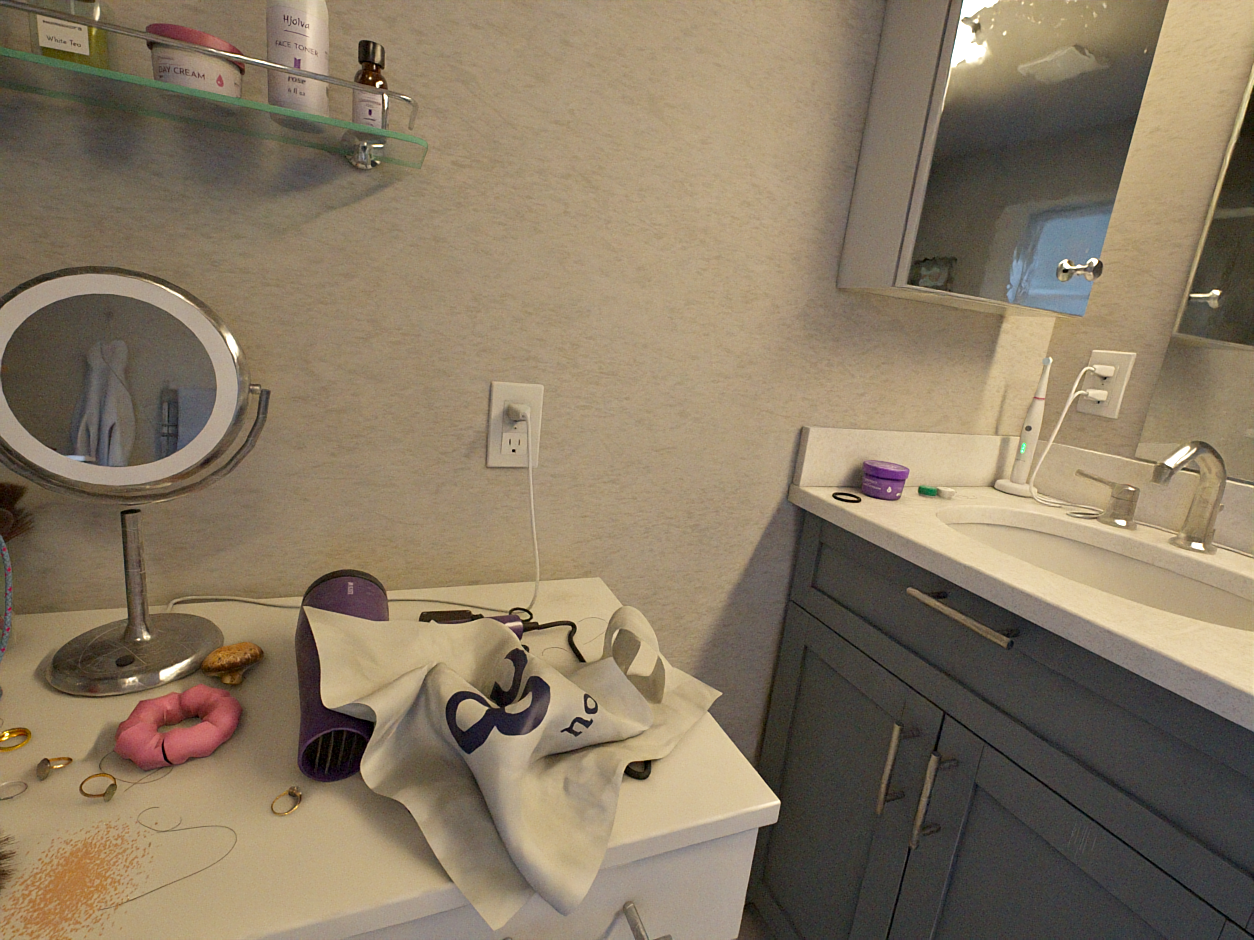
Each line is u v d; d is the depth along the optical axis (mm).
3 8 542
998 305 939
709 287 872
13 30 547
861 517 867
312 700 484
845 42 859
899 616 842
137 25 577
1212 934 521
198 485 573
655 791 497
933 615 791
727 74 806
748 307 905
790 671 1044
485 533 835
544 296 786
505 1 688
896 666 836
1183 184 986
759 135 844
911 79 824
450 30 675
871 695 876
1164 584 886
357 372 724
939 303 1013
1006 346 1135
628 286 826
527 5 697
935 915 773
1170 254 1001
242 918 362
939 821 769
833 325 972
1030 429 1107
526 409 778
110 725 501
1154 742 568
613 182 784
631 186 794
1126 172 1061
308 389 709
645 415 884
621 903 475
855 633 907
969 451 1133
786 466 1006
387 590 802
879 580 876
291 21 543
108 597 683
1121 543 933
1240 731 506
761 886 1111
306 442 722
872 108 887
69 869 378
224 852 402
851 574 926
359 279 701
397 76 666
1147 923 571
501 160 727
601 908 468
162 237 623
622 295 826
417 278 724
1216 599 829
